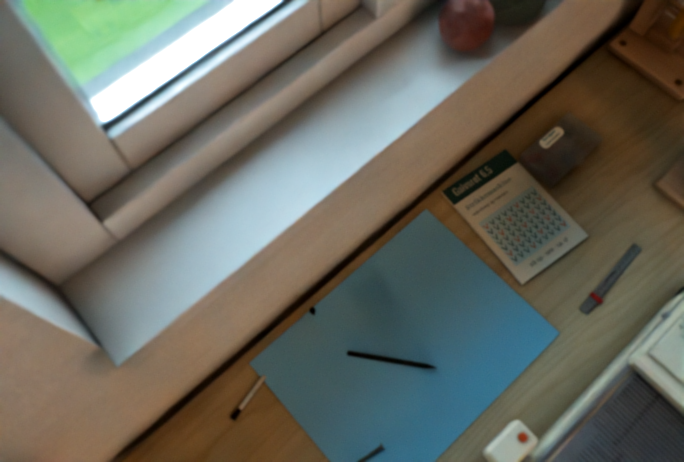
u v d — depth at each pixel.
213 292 0.650
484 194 1.046
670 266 0.987
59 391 0.629
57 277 0.635
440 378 0.927
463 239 1.019
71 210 0.575
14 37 0.444
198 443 0.904
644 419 0.836
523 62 0.943
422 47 0.762
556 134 1.066
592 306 0.964
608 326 0.951
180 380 0.870
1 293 0.455
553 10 0.779
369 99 0.733
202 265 0.655
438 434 0.894
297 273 0.899
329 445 0.894
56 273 0.629
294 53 0.706
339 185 0.688
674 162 1.063
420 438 0.893
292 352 0.951
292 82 0.688
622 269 0.986
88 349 0.609
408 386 0.924
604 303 0.966
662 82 1.111
